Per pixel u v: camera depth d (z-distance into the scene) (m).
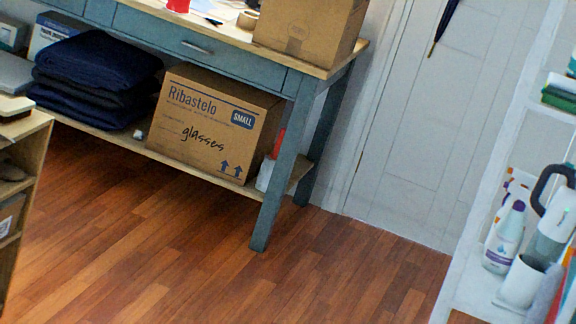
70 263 4.556
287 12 4.891
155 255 4.825
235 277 4.861
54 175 5.222
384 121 5.653
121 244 4.823
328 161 5.745
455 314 5.165
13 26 5.755
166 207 5.269
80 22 5.785
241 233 5.258
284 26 4.907
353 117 5.651
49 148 5.467
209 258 4.945
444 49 5.525
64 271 4.487
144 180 5.461
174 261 4.827
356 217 5.785
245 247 5.142
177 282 4.675
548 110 3.264
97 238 4.808
